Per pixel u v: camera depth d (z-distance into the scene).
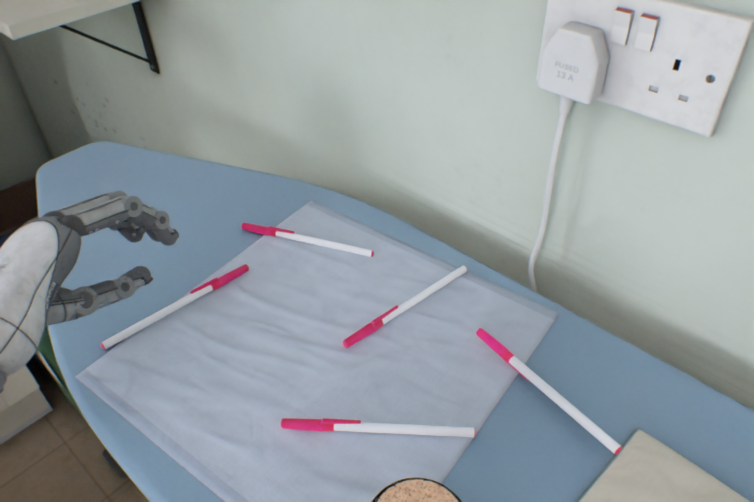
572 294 0.631
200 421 0.482
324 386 0.505
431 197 0.708
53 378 1.491
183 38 0.917
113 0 0.830
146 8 0.949
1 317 0.378
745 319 0.510
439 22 0.574
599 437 0.448
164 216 0.496
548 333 0.542
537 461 0.450
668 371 0.508
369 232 0.653
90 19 1.113
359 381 0.508
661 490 0.427
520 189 0.609
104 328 0.559
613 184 0.532
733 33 0.402
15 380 1.345
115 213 0.456
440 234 0.730
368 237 0.646
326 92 0.745
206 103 0.969
